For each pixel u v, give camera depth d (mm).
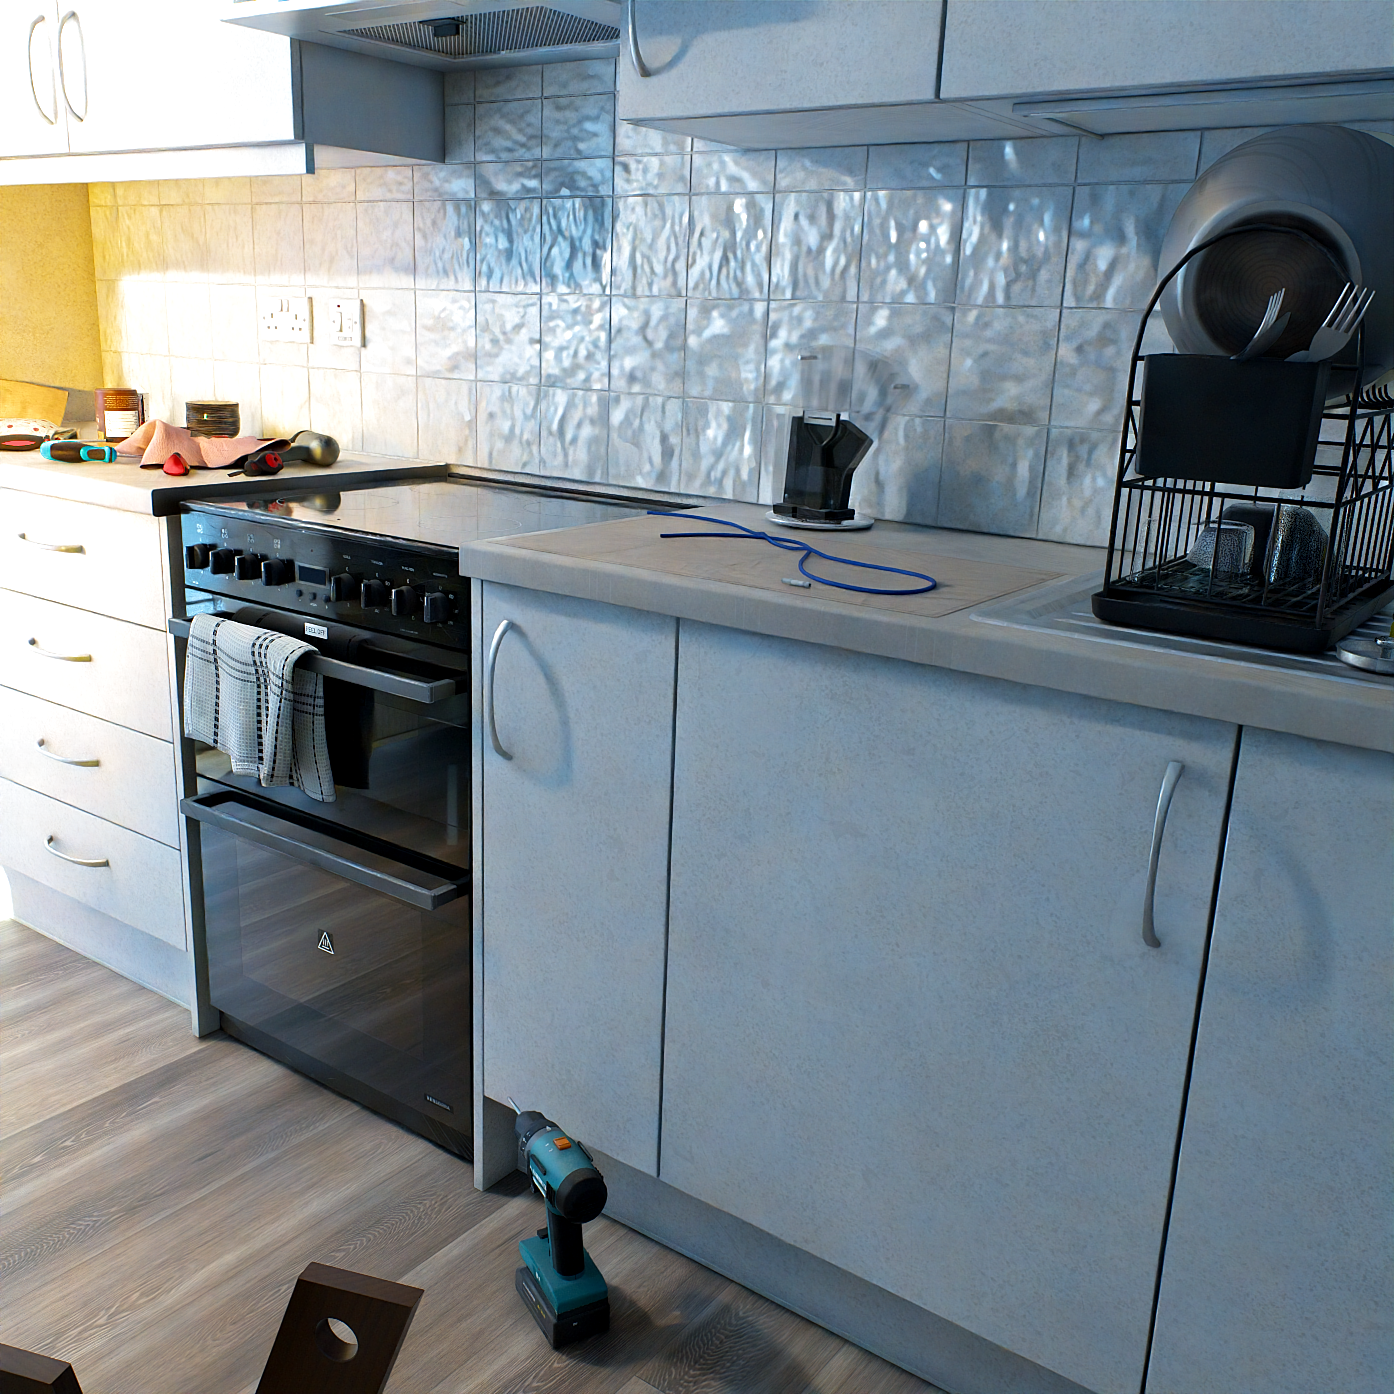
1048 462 1825
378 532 1815
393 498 2139
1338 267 1191
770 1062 1560
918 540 1821
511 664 1681
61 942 2593
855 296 1944
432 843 1852
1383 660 1185
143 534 2090
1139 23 1364
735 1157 1620
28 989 2424
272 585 1948
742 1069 1587
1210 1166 1272
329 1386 1165
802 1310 1698
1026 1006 1353
